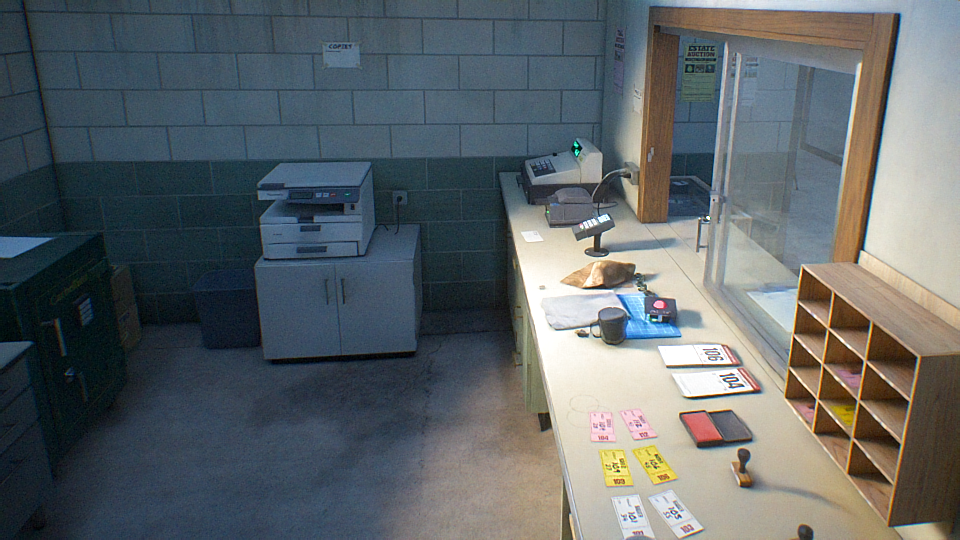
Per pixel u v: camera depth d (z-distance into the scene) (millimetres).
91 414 2701
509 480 2564
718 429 1492
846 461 1211
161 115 3422
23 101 3181
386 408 3000
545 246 2633
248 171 3565
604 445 1452
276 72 3448
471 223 3831
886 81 1234
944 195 1097
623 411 1572
